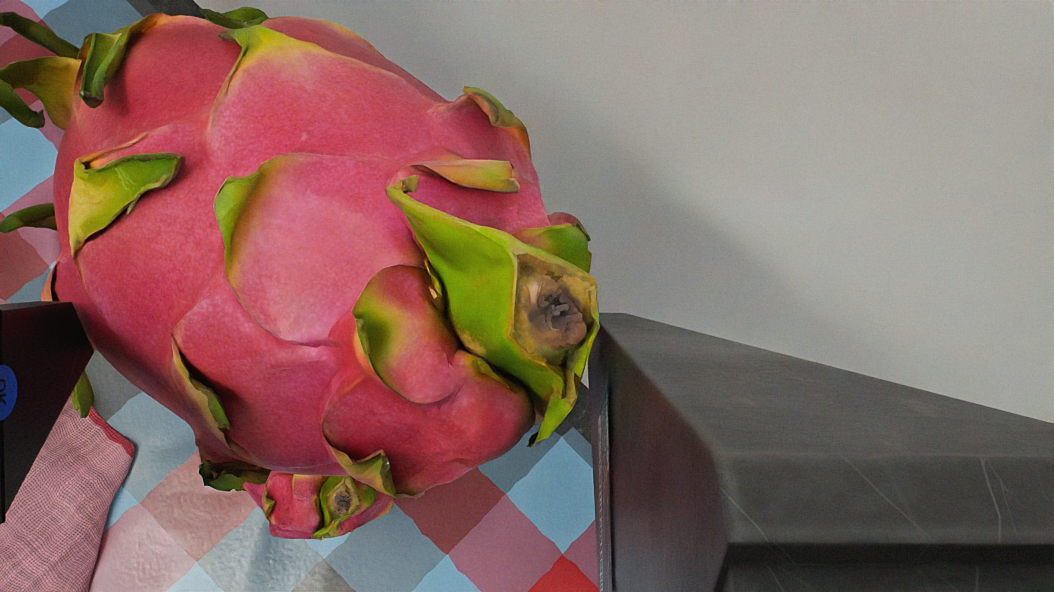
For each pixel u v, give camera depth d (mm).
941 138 161
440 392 104
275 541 401
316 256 109
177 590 388
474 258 100
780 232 221
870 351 229
